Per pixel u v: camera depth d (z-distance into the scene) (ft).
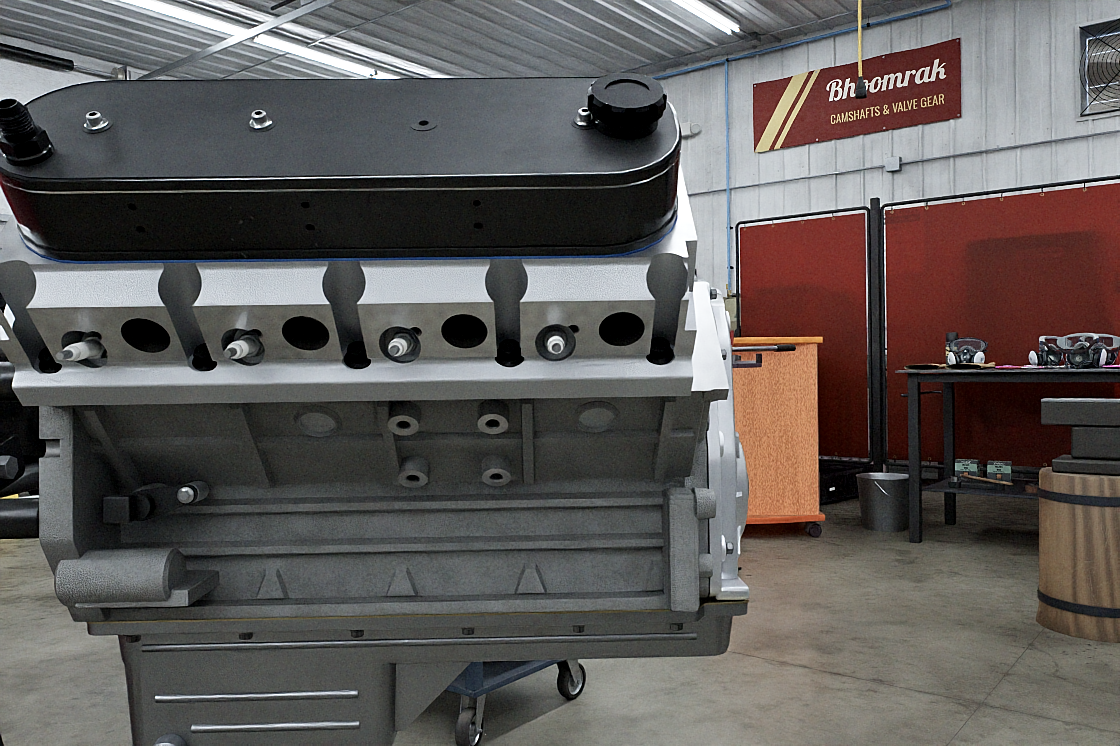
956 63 22.158
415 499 2.540
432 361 2.160
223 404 2.298
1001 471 15.372
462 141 1.988
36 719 7.831
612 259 2.039
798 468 15.392
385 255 2.015
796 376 15.383
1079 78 20.522
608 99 1.963
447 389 2.167
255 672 2.579
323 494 2.555
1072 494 9.744
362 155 1.944
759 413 15.439
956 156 22.264
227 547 2.514
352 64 26.118
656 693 8.235
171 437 2.385
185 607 2.479
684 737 7.260
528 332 2.095
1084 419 10.036
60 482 2.282
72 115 2.053
